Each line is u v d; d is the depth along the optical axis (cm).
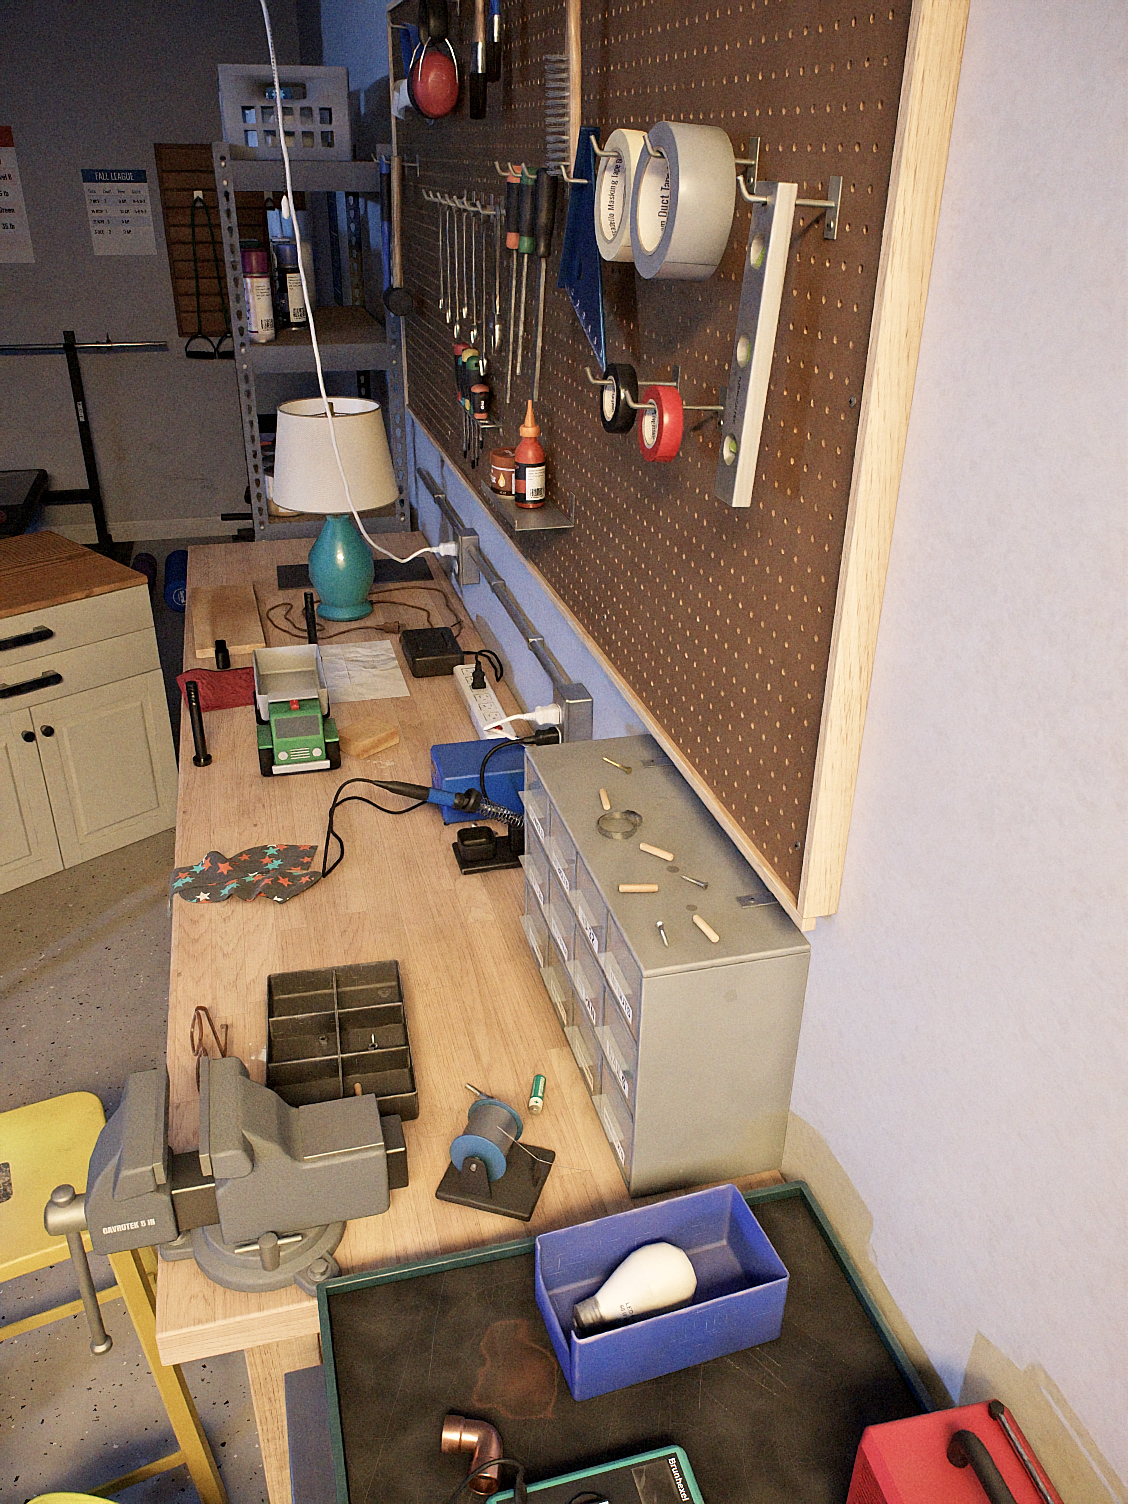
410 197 266.9
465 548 244.8
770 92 93.2
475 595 256.3
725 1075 113.6
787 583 99.9
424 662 232.4
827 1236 106.4
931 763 85.7
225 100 275.6
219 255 562.2
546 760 141.2
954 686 81.8
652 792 134.4
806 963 109.7
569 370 157.1
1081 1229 74.7
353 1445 89.5
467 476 236.7
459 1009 144.1
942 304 78.2
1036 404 70.2
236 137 279.4
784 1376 94.9
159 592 542.1
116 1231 105.4
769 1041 113.1
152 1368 155.7
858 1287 101.4
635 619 141.3
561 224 153.3
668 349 120.9
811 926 103.0
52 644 309.6
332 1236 112.0
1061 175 66.0
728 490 92.4
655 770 139.2
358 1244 113.1
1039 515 71.0
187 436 596.9
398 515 324.4
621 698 159.0
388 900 164.7
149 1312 153.0
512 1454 89.0
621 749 144.0
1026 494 72.0
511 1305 100.5
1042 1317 79.8
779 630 102.5
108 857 340.5
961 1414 79.1
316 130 282.0
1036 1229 79.4
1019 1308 82.4
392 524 325.3
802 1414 92.1
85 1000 283.6
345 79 278.5
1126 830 66.7
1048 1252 78.4
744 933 110.4
